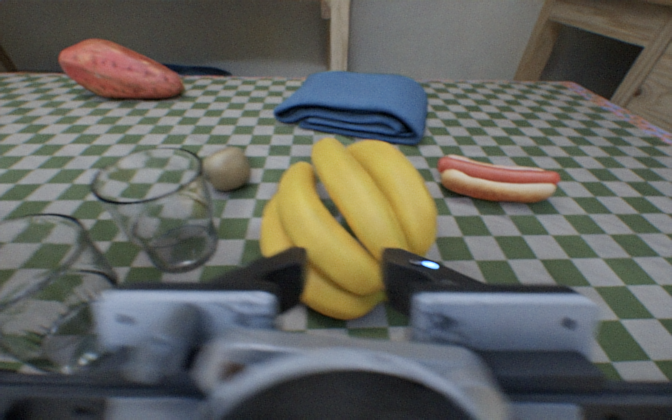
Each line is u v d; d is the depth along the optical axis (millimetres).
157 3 922
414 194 209
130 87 491
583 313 70
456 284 79
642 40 688
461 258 273
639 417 65
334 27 650
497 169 323
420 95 471
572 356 70
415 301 75
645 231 307
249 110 506
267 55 1038
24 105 494
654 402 64
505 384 66
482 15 995
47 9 915
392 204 216
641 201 346
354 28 999
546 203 338
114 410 63
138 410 63
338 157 227
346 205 205
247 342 54
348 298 209
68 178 346
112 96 510
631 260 277
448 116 512
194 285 78
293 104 436
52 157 379
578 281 257
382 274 138
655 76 659
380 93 429
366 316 226
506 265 268
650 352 212
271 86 597
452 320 71
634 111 704
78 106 498
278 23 976
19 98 515
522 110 542
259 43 1012
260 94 563
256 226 296
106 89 497
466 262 269
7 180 340
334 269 198
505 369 66
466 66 1103
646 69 676
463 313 70
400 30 1011
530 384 66
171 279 246
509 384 66
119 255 263
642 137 473
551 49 1035
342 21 643
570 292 74
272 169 373
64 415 67
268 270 114
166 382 67
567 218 319
